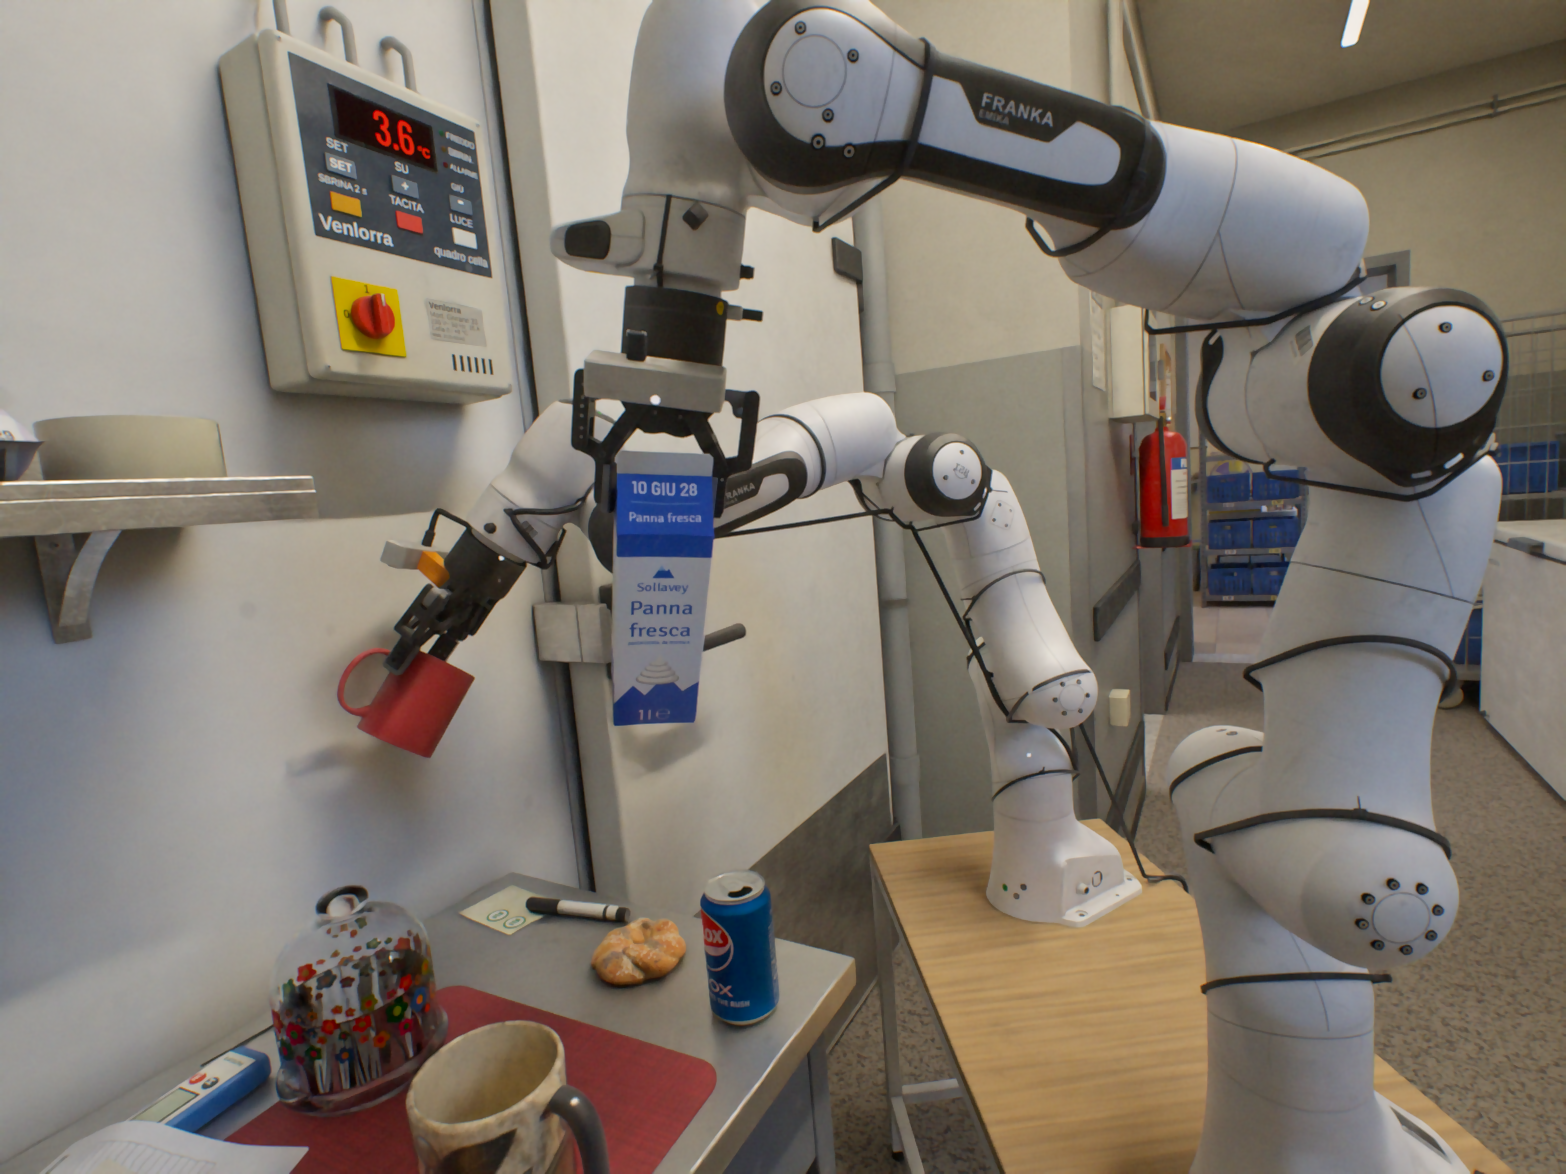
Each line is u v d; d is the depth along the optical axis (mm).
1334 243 486
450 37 980
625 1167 546
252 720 774
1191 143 474
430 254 844
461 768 982
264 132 728
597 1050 667
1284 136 4132
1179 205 474
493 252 918
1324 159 4063
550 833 1109
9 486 474
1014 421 1885
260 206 748
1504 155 3726
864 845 1834
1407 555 510
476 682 1003
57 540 643
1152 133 444
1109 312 2142
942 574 2032
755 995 676
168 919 711
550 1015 719
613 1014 715
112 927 676
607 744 1098
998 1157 708
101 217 674
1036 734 1102
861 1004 1837
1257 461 613
